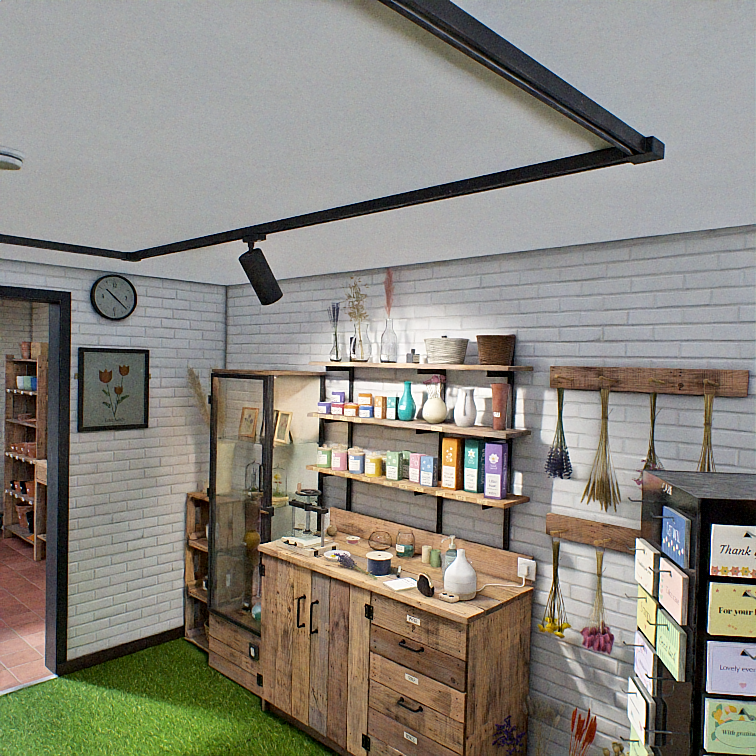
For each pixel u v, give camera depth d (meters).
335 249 2.944
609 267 2.601
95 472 3.857
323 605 3.039
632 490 2.538
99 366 3.839
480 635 2.545
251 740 3.145
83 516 3.811
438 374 3.200
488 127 1.395
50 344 3.763
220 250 3.043
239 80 1.190
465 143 1.499
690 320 2.390
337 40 1.034
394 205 1.966
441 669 2.559
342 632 2.950
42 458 5.868
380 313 3.471
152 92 1.253
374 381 3.501
